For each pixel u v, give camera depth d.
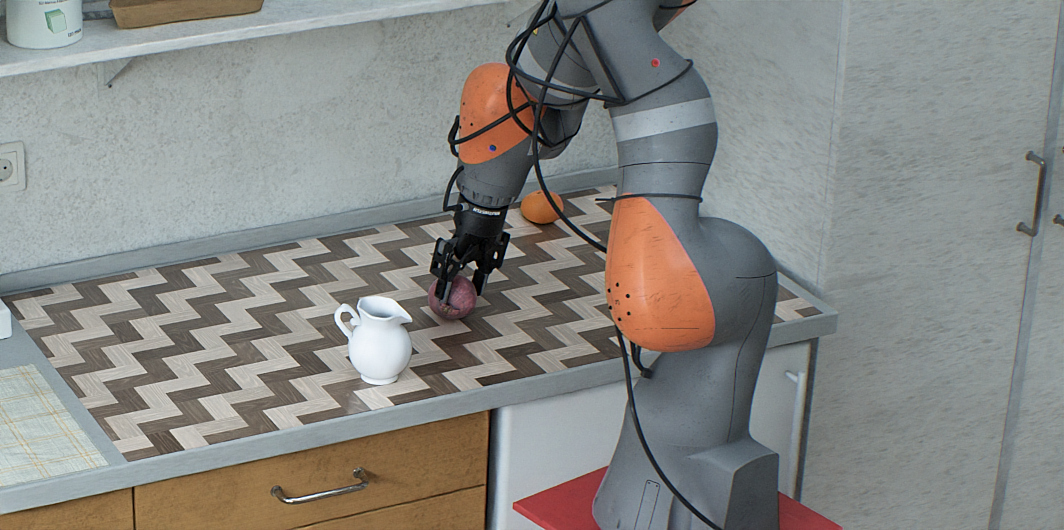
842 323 3.621
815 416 3.686
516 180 3.345
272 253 3.741
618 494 3.133
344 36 3.691
